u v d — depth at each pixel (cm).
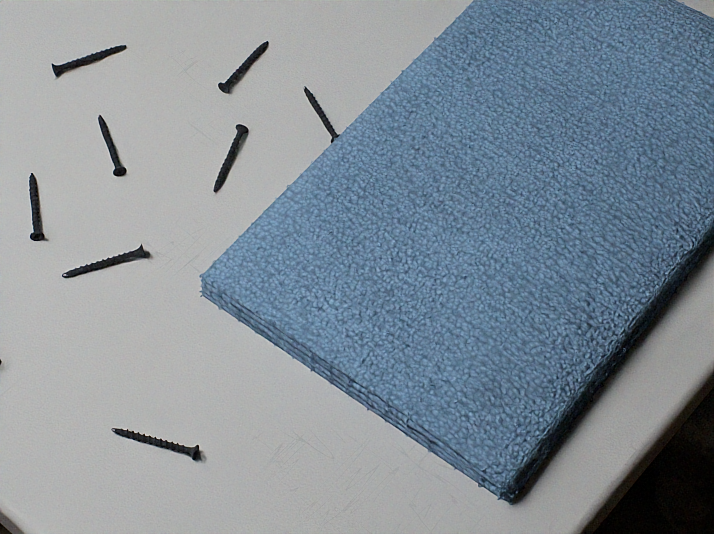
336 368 78.1
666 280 81.8
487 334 78.9
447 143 86.1
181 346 80.9
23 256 84.1
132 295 82.7
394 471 76.9
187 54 92.5
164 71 91.8
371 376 77.5
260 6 94.8
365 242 82.3
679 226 83.4
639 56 89.2
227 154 87.6
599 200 83.8
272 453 77.4
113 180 87.1
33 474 76.6
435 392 76.9
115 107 90.2
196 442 77.7
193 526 75.1
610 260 81.8
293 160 88.0
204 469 76.9
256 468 76.9
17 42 93.0
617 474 76.9
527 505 75.9
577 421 78.5
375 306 79.9
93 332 81.4
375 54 92.6
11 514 75.6
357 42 93.2
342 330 79.1
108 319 81.8
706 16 92.2
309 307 79.9
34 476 76.6
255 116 89.8
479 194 84.1
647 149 85.9
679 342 81.3
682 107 87.4
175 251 84.4
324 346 78.6
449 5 95.0
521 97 88.1
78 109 90.1
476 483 76.5
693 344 81.2
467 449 75.5
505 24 91.1
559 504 75.9
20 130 89.1
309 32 93.6
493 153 85.8
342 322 79.4
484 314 79.6
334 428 78.2
